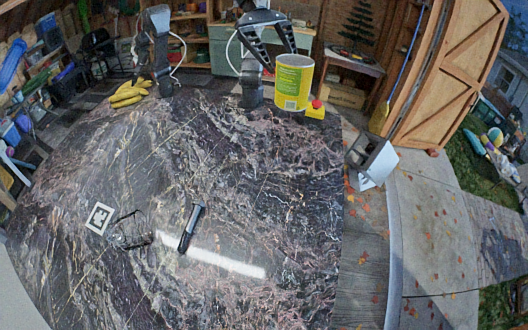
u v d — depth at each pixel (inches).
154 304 11.90
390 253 41.42
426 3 30.46
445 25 28.09
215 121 26.96
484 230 40.08
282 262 15.20
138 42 25.78
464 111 48.55
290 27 14.19
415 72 45.98
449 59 35.28
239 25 12.19
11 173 48.89
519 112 80.14
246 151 23.35
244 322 11.77
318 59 98.14
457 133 83.04
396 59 56.97
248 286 13.78
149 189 19.27
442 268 35.43
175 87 33.98
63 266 11.76
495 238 35.92
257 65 24.83
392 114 61.36
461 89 42.93
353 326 30.20
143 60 29.58
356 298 34.76
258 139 24.78
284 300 13.04
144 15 18.55
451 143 76.64
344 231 46.51
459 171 62.27
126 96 28.39
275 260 15.31
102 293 11.37
